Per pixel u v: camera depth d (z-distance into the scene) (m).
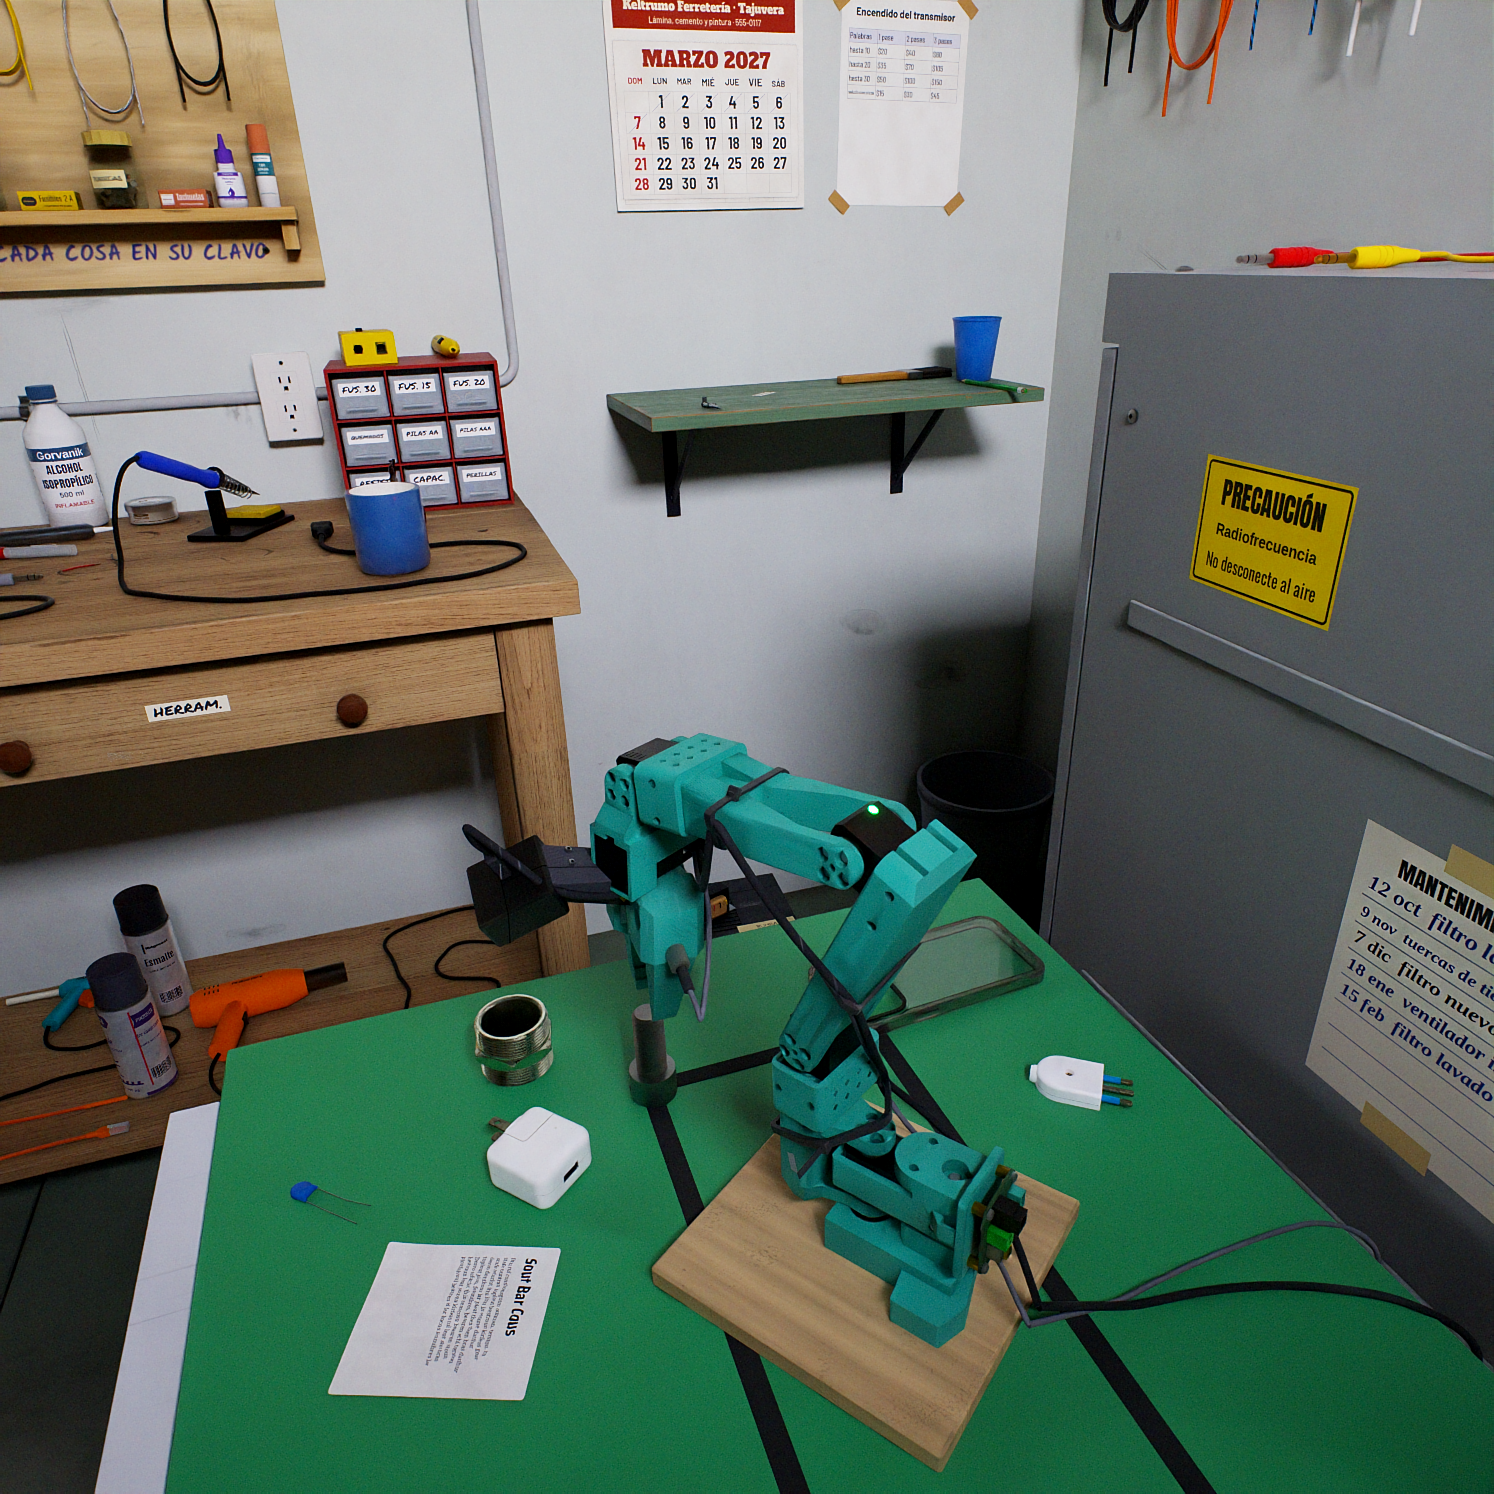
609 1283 0.564
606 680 1.898
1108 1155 0.633
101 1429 1.237
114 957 1.402
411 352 1.585
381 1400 0.510
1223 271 0.759
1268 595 0.713
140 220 1.334
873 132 1.668
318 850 1.852
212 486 1.354
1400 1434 0.482
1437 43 1.174
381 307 1.548
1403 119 1.225
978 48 1.670
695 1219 0.584
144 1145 1.382
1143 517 0.821
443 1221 0.603
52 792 1.672
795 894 2.213
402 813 1.875
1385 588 0.627
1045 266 1.851
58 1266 1.441
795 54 1.582
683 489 1.803
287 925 1.890
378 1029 0.755
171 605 1.122
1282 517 0.691
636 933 0.571
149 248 1.407
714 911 1.960
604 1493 0.469
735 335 1.727
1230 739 0.770
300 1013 1.599
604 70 1.518
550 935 1.378
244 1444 0.493
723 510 1.841
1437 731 0.610
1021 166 1.767
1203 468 0.752
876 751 2.151
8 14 1.271
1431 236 1.216
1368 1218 0.720
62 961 1.786
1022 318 1.876
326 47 1.406
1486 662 0.575
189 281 1.436
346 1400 0.510
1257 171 1.432
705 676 1.958
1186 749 0.817
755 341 1.742
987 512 2.011
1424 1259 0.681
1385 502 0.618
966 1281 0.527
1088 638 0.914
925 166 1.715
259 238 1.442
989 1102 0.675
